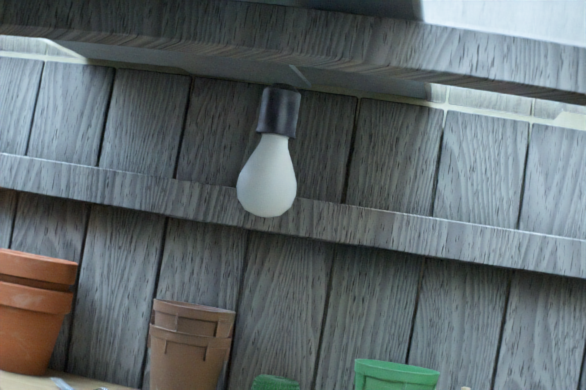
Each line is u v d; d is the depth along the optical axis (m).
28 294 1.352
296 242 1.461
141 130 1.522
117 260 1.504
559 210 1.403
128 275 1.498
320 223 1.412
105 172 1.475
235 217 1.434
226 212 1.437
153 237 1.498
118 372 1.483
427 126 1.449
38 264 1.359
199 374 1.338
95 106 1.540
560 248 1.351
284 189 0.880
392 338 1.422
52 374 1.438
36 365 1.385
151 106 1.523
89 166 1.483
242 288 1.468
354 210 1.406
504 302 1.402
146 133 1.520
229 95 1.504
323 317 1.449
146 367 1.476
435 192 1.438
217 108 1.505
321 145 1.471
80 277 1.511
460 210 1.426
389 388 1.276
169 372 1.334
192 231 1.489
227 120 1.500
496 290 1.404
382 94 1.475
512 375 1.386
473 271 1.413
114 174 1.473
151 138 1.517
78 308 1.505
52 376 1.418
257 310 1.458
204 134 1.503
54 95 1.554
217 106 1.505
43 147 1.547
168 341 1.334
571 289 1.386
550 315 1.387
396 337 1.421
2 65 1.579
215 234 1.482
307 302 1.447
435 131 1.447
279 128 0.890
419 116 1.453
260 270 1.465
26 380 1.325
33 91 1.563
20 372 1.369
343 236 1.404
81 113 1.542
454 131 1.441
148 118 1.522
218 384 1.455
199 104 1.510
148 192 1.460
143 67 1.544
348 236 1.403
